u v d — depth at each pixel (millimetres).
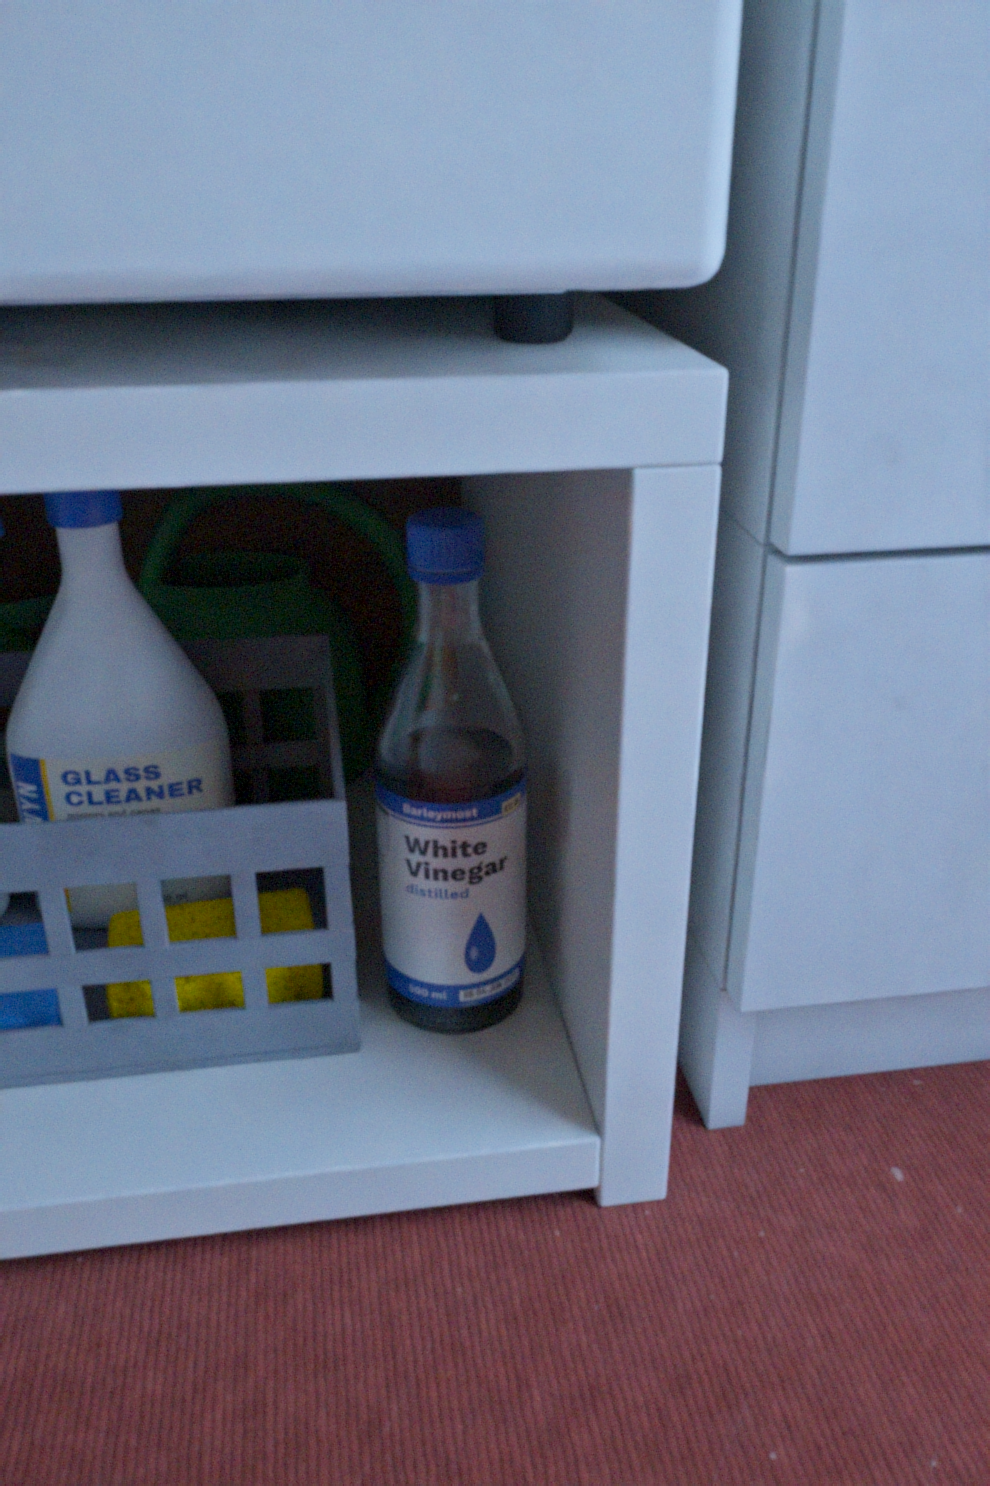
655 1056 514
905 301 412
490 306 518
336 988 560
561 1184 538
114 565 589
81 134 317
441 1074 565
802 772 486
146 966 539
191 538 835
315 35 316
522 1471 442
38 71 310
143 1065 562
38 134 316
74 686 599
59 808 618
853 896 517
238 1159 519
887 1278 515
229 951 542
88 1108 546
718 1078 576
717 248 356
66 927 525
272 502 832
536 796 632
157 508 822
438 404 385
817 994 537
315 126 325
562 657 539
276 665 686
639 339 444
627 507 412
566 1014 591
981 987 550
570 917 564
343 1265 521
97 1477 441
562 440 396
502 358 411
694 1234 535
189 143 322
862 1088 615
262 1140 529
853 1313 500
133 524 825
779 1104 605
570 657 522
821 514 441
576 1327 495
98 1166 516
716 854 545
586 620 486
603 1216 544
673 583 424
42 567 828
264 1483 439
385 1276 516
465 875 546
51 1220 503
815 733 480
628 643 431
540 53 325
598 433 397
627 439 399
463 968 567
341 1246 530
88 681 599
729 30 331
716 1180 562
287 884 692
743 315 465
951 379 426
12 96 312
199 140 322
